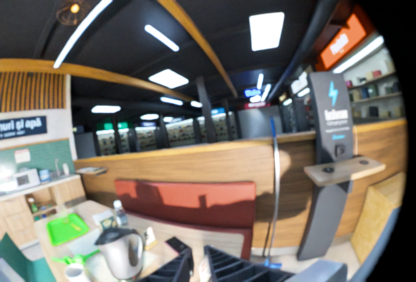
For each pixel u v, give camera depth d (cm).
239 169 100.7
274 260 80.8
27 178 143.3
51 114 219.4
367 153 36.9
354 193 45.2
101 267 43.8
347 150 45.3
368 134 35.2
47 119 211.6
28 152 172.5
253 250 98.2
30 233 112.7
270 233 90.3
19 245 87.1
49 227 71.0
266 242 92.3
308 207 72.3
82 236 68.2
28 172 146.2
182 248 55.8
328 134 53.9
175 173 130.0
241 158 98.9
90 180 223.7
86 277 31.1
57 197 172.3
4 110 125.9
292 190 80.0
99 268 43.0
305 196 74.0
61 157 234.8
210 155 111.0
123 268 37.6
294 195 79.2
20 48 99.8
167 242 61.8
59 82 229.0
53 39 131.5
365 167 26.6
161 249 57.9
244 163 98.2
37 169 185.8
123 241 41.9
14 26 54.3
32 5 47.6
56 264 38.5
